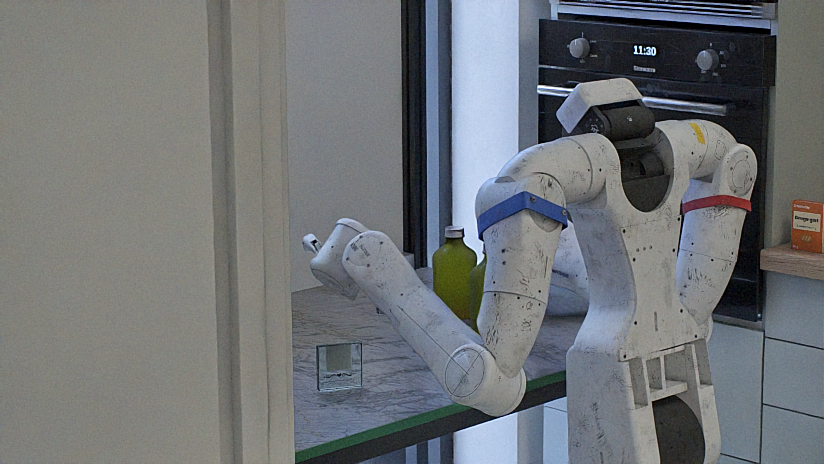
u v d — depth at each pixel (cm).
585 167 280.6
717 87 387.1
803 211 383.2
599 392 290.0
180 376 140.7
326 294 404.5
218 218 147.6
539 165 275.9
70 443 134.4
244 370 150.0
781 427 391.6
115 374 136.4
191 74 137.5
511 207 272.3
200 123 138.7
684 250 306.0
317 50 402.3
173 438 141.0
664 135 294.2
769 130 385.0
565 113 291.8
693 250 304.4
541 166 275.9
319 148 406.5
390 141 421.3
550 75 418.7
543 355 355.7
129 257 135.8
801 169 392.7
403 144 423.5
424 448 435.8
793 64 385.4
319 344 364.8
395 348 361.5
